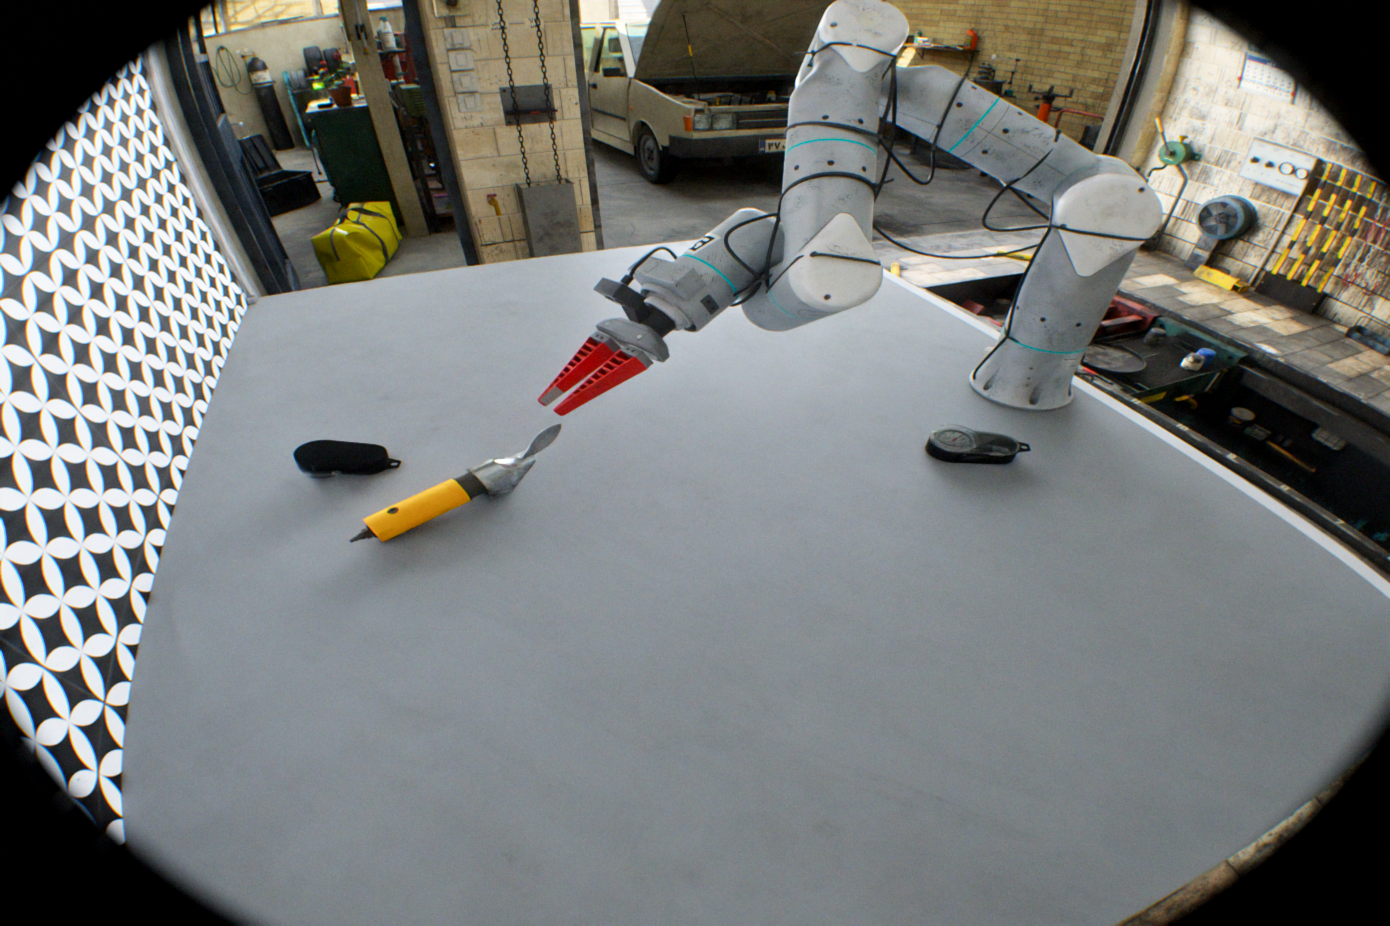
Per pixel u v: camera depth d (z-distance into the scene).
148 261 0.887
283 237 4.034
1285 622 0.630
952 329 1.195
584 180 2.578
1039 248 0.790
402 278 1.413
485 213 2.529
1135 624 0.638
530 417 0.952
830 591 0.681
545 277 1.404
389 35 3.287
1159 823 0.465
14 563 0.465
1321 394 2.452
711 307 0.788
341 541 0.739
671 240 3.797
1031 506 0.790
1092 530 0.754
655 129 4.426
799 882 0.444
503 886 0.438
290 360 1.104
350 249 3.168
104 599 0.580
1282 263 3.146
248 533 0.748
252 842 0.451
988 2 5.008
